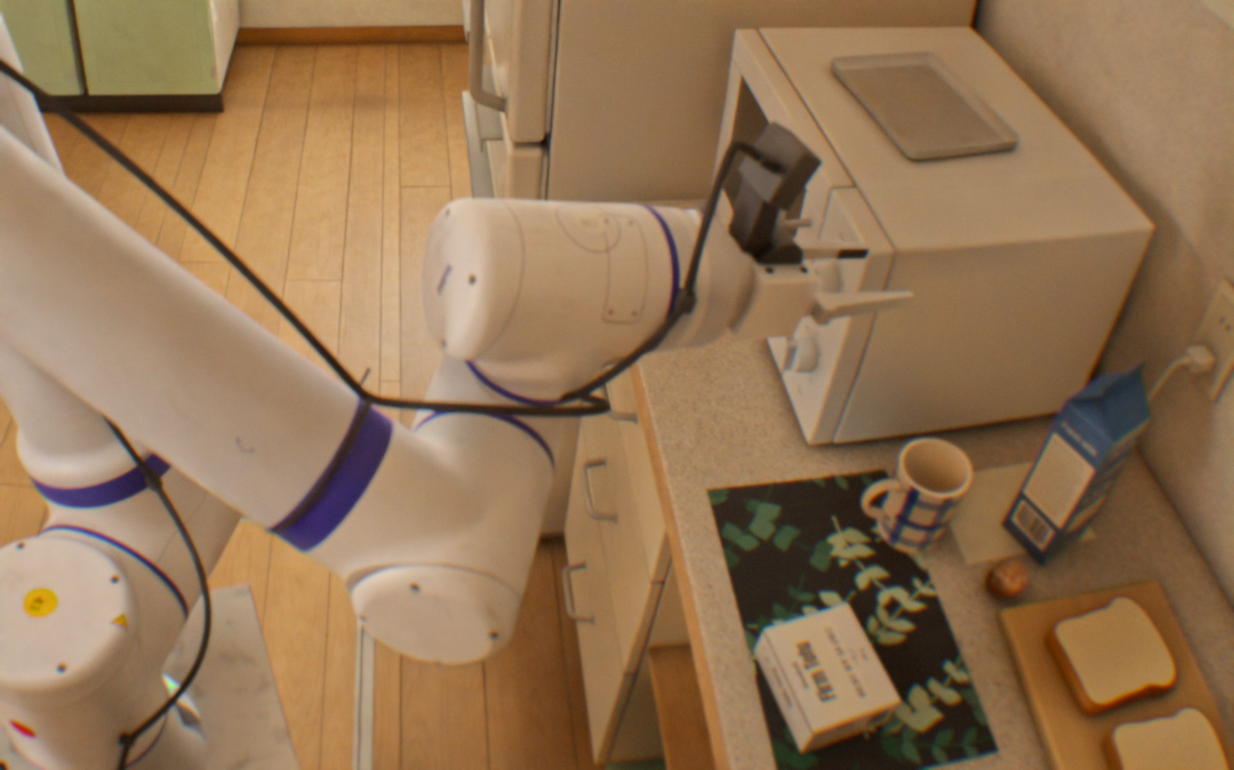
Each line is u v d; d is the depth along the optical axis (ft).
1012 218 3.232
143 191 10.410
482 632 1.783
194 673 2.517
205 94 11.671
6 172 1.849
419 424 2.206
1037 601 2.848
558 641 5.889
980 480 3.361
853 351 3.344
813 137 3.768
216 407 1.809
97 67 11.333
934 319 3.280
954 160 3.570
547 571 6.383
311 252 9.521
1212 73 3.069
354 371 8.149
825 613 2.814
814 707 2.525
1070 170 3.460
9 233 1.797
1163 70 3.368
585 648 5.327
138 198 10.303
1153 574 2.829
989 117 3.785
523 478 2.016
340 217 9.991
